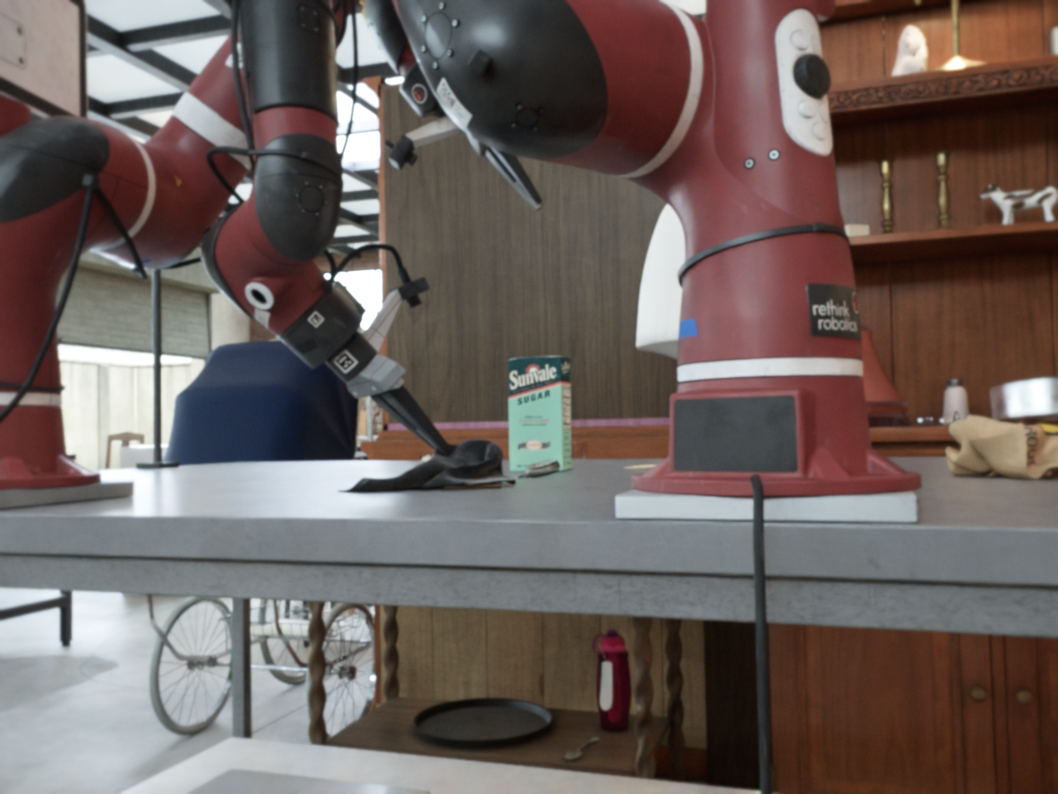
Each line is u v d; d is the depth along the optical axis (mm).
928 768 1918
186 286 11716
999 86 2047
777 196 680
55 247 942
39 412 954
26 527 816
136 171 993
